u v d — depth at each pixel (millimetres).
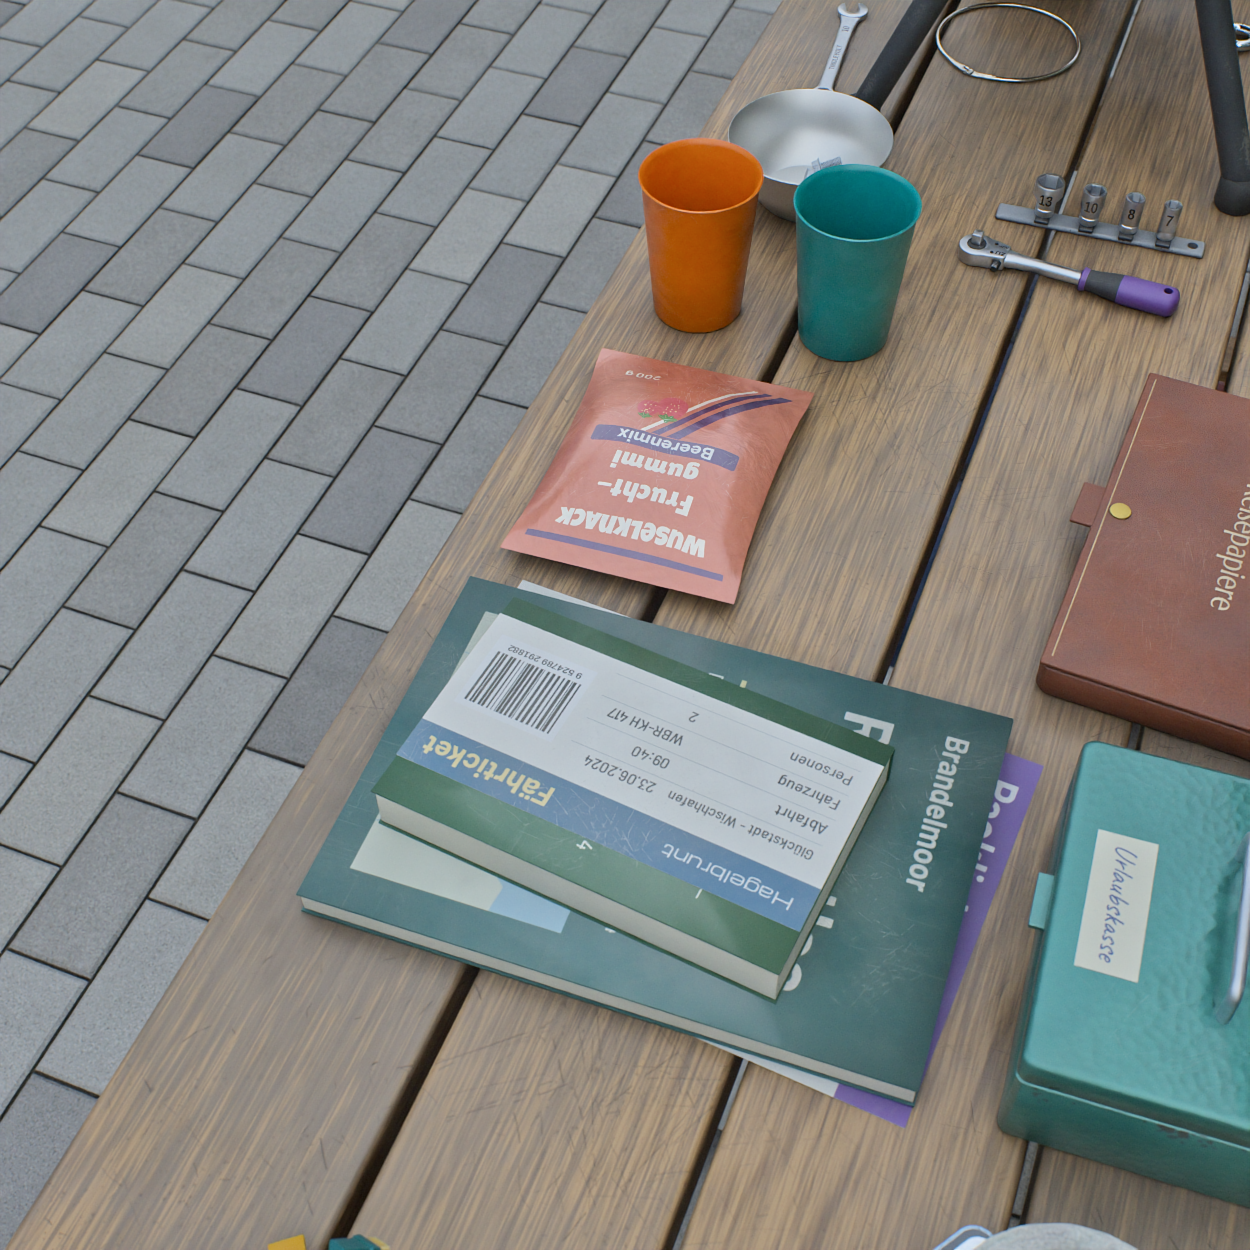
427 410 2166
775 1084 745
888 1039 740
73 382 2214
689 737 811
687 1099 741
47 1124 1557
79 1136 735
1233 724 836
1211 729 845
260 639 1925
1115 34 1284
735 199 1049
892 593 928
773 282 1101
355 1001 774
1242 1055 677
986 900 803
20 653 1920
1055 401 1024
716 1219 707
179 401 2183
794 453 999
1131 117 1213
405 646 909
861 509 969
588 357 1056
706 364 1051
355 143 2550
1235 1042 681
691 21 2750
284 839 831
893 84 1169
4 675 1901
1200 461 953
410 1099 761
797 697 862
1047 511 965
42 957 1670
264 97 2629
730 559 925
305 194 2471
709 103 2599
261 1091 747
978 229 1133
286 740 1833
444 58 2692
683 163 1041
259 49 2716
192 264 2370
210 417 2169
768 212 1149
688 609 922
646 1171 721
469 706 825
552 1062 754
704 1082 746
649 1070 750
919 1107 737
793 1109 738
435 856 804
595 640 852
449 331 2272
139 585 1981
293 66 2683
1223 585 893
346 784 852
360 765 859
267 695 1874
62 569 2000
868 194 1024
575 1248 700
